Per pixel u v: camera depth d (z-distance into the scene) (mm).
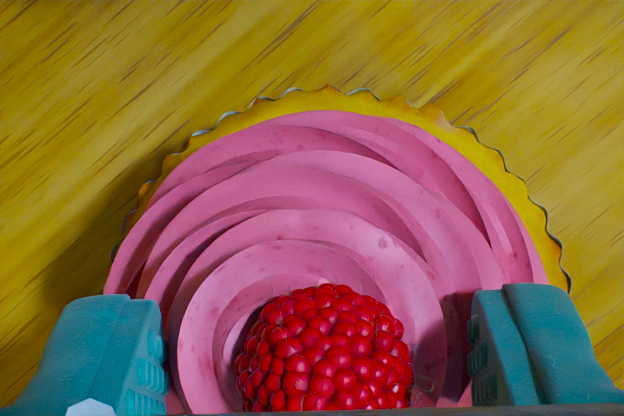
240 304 160
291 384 145
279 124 191
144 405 146
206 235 172
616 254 217
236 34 225
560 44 218
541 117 219
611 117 217
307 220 165
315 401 143
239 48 225
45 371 142
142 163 227
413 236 171
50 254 229
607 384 134
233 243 166
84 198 229
